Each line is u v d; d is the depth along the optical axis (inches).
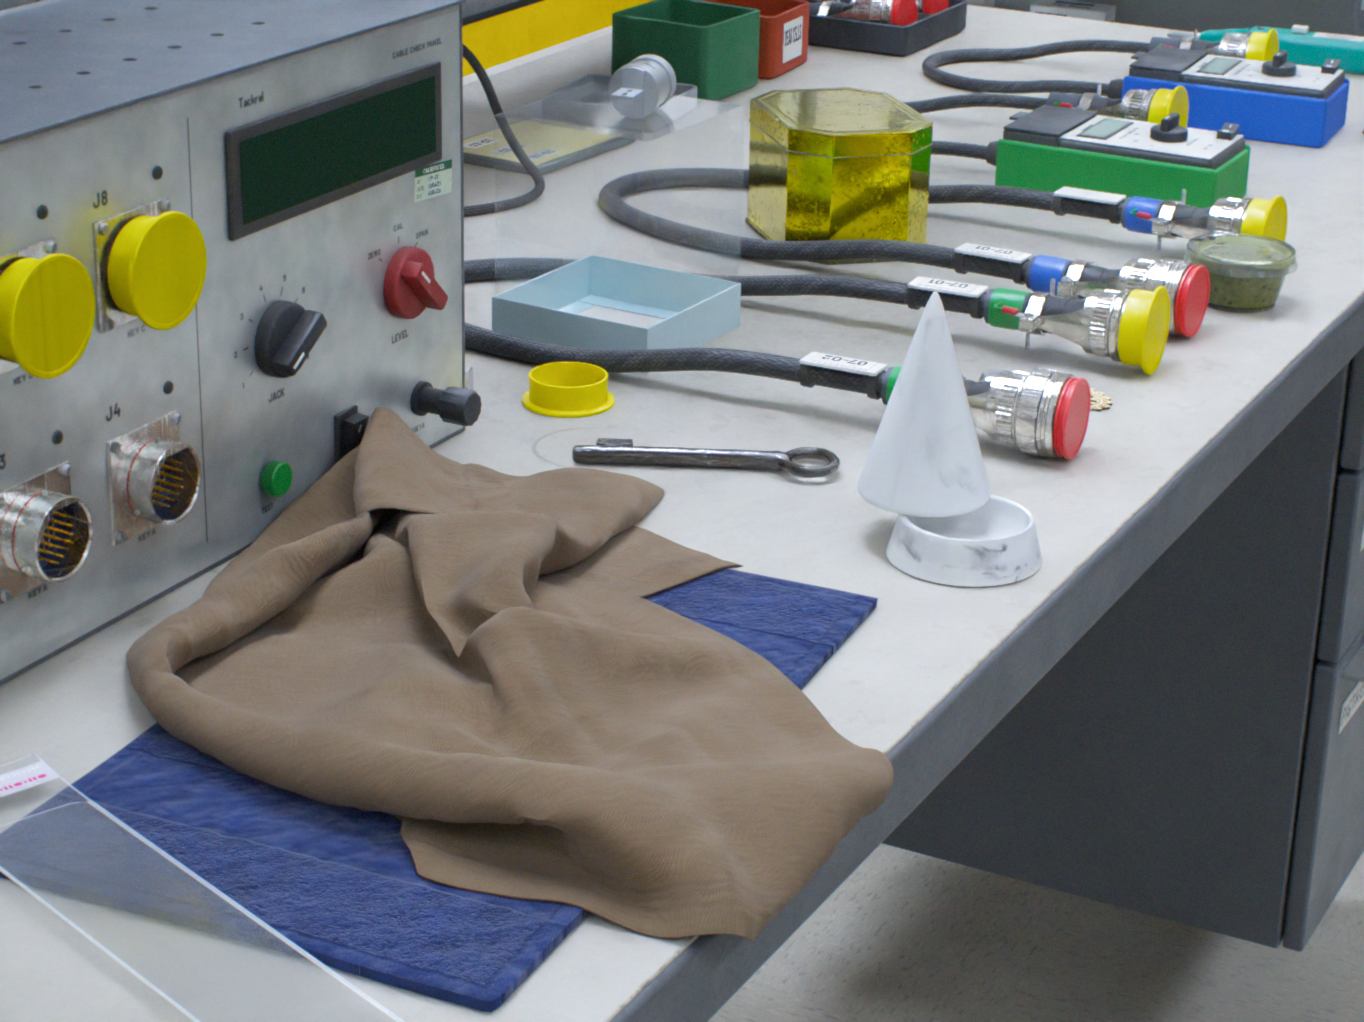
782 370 54.25
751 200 66.98
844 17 87.07
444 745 38.18
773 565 47.11
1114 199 65.78
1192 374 57.31
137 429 43.63
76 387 42.15
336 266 47.94
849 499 50.11
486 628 41.05
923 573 46.58
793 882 36.48
